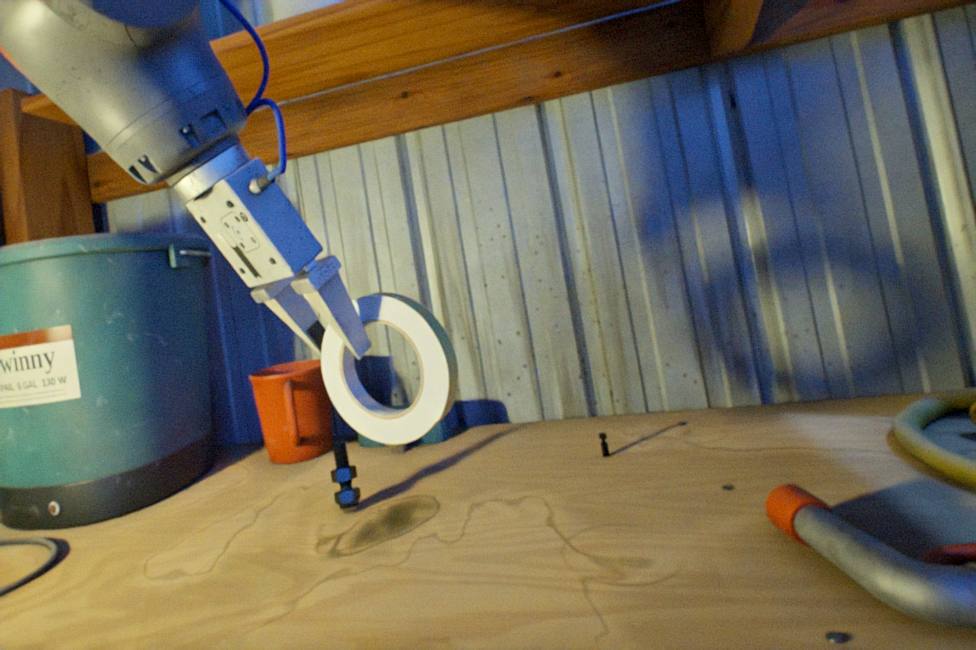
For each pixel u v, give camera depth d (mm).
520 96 815
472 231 876
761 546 398
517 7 706
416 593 406
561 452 645
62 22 319
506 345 857
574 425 737
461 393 877
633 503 493
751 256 783
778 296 757
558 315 835
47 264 642
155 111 359
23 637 428
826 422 613
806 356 747
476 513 521
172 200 1039
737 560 386
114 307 666
